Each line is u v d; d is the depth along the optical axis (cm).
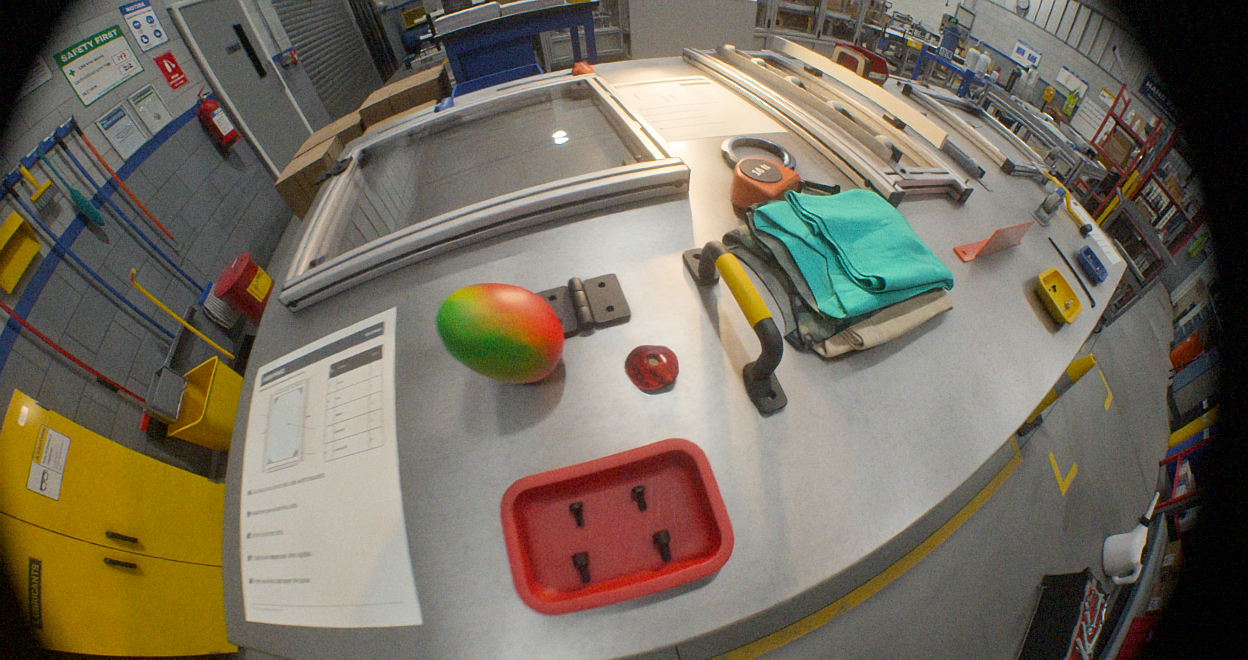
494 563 19.1
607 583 17.3
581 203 33.6
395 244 31.4
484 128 49.7
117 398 62.3
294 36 196.3
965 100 56.2
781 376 23.5
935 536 72.6
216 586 68.1
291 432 25.0
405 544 19.9
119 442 59.0
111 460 42.1
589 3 127.5
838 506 18.3
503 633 16.7
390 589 18.2
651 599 17.3
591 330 27.2
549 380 25.3
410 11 461.5
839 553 16.8
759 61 48.2
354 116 170.2
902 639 58.7
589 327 26.8
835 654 62.8
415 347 28.2
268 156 181.3
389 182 44.9
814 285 24.8
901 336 23.8
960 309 24.2
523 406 24.5
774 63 59.4
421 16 478.4
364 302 31.9
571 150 41.9
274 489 22.1
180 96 85.8
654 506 19.8
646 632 16.3
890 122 39.4
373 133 60.2
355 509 21.2
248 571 18.0
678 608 16.8
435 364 27.1
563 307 27.8
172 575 50.9
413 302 30.9
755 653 68.4
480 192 39.0
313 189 145.2
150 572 42.3
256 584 17.5
